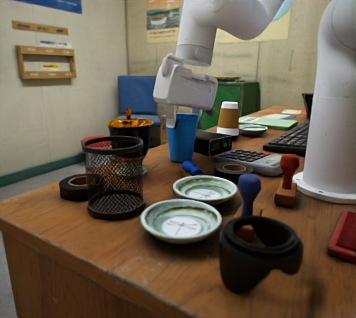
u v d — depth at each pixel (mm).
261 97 2684
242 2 485
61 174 2701
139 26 3236
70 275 344
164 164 615
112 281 283
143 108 3259
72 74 2746
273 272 283
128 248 321
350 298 251
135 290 267
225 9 485
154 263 296
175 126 579
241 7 488
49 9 2529
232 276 256
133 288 268
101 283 294
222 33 2742
